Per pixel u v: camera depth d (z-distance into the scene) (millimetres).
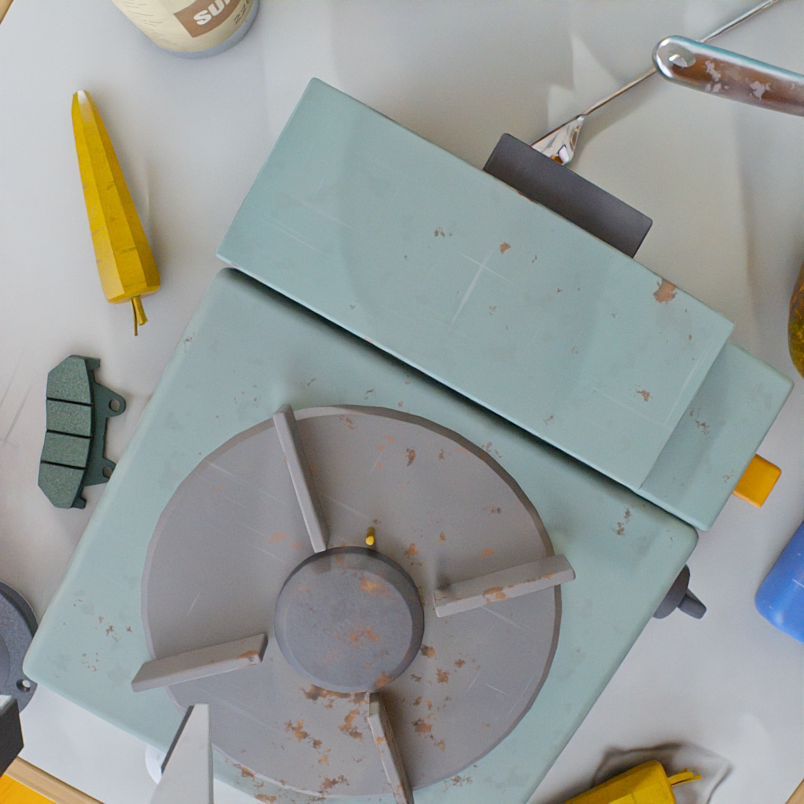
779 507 491
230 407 402
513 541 409
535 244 375
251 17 441
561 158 459
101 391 473
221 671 392
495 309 378
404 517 408
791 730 512
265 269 375
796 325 433
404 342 380
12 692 459
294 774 425
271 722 422
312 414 400
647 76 451
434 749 424
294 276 376
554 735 426
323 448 402
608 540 412
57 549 491
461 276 376
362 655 401
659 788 483
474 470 404
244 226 373
